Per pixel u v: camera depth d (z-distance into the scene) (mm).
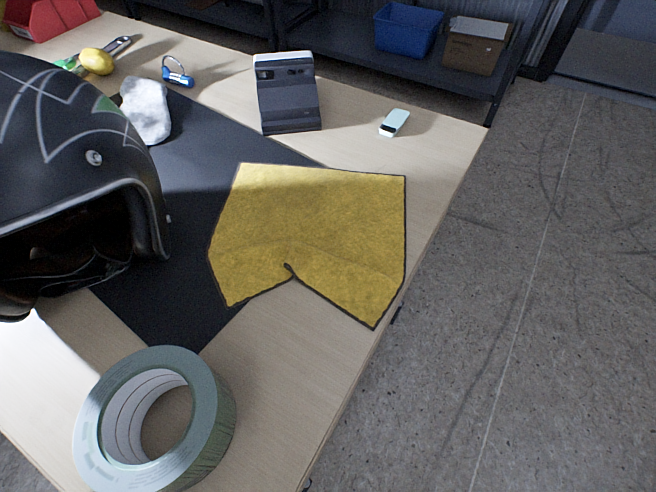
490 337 1186
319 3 2504
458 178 565
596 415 1042
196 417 294
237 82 743
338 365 391
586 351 1155
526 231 1453
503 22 1824
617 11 1831
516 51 1538
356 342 406
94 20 933
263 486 326
